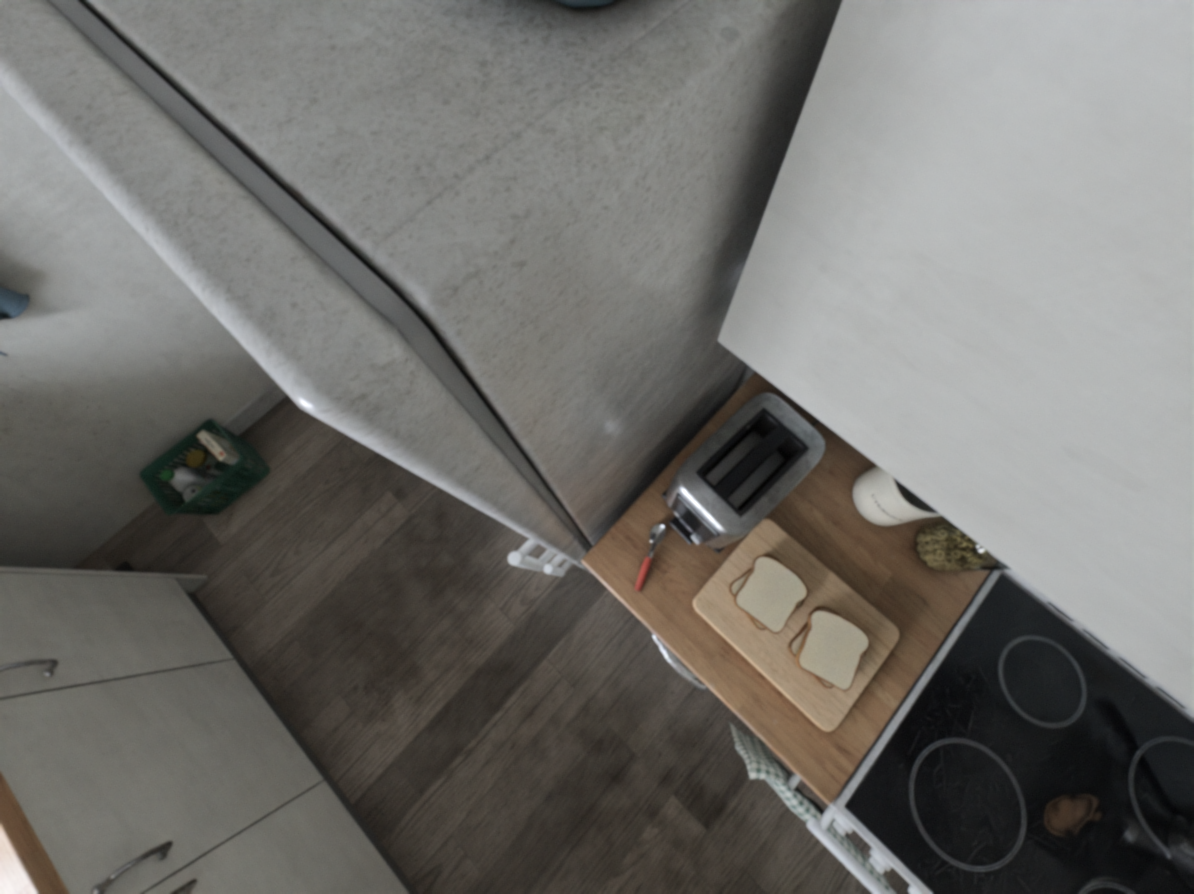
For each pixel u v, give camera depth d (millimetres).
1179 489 285
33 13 254
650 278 344
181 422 1810
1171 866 802
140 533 1911
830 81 258
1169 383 248
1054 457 331
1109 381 269
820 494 997
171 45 238
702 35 233
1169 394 252
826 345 414
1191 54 168
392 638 1775
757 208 419
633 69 227
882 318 350
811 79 325
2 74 243
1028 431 331
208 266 202
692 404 879
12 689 1046
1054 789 838
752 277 418
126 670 1287
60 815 939
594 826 1588
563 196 211
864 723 869
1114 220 216
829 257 343
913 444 428
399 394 216
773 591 899
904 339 349
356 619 1798
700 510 813
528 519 537
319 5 245
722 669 900
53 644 1191
